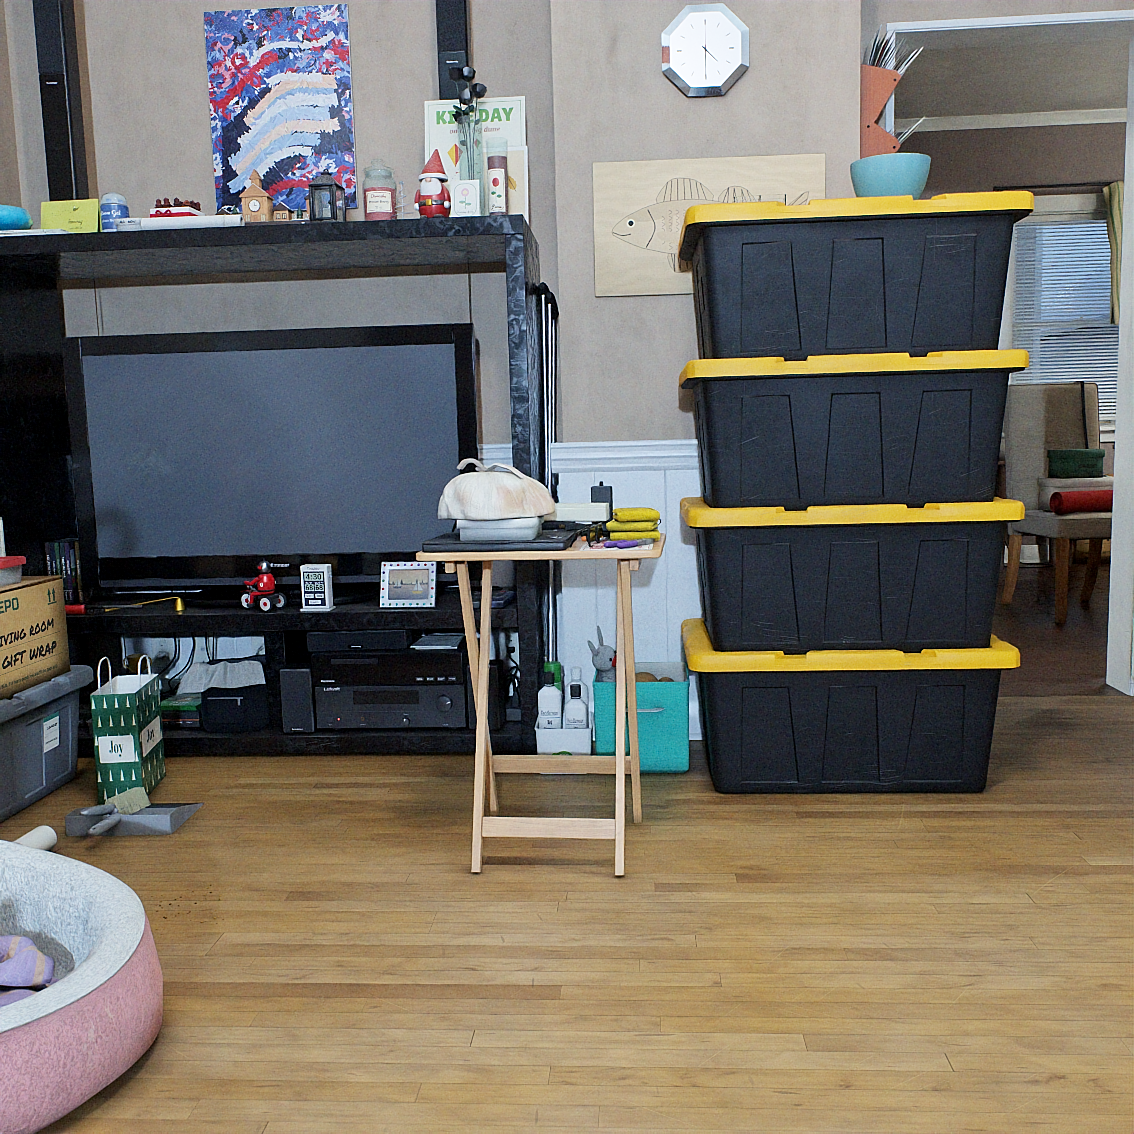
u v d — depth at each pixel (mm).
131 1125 1403
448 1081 1479
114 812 2484
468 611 2208
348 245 2907
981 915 1935
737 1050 1534
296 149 3314
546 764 2412
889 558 2501
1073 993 1662
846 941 1851
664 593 3066
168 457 3182
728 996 1682
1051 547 6702
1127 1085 1429
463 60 3050
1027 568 6529
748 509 2481
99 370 3163
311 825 2484
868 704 2549
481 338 3368
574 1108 1412
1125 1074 1453
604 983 1732
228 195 3347
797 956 1803
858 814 2457
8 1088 1326
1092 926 1881
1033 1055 1502
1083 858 2175
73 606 3037
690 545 3043
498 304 3351
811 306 2450
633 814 2430
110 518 3218
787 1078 1465
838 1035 1565
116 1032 1440
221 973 1800
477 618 2941
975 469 2475
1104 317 6628
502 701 3055
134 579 3236
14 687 2614
